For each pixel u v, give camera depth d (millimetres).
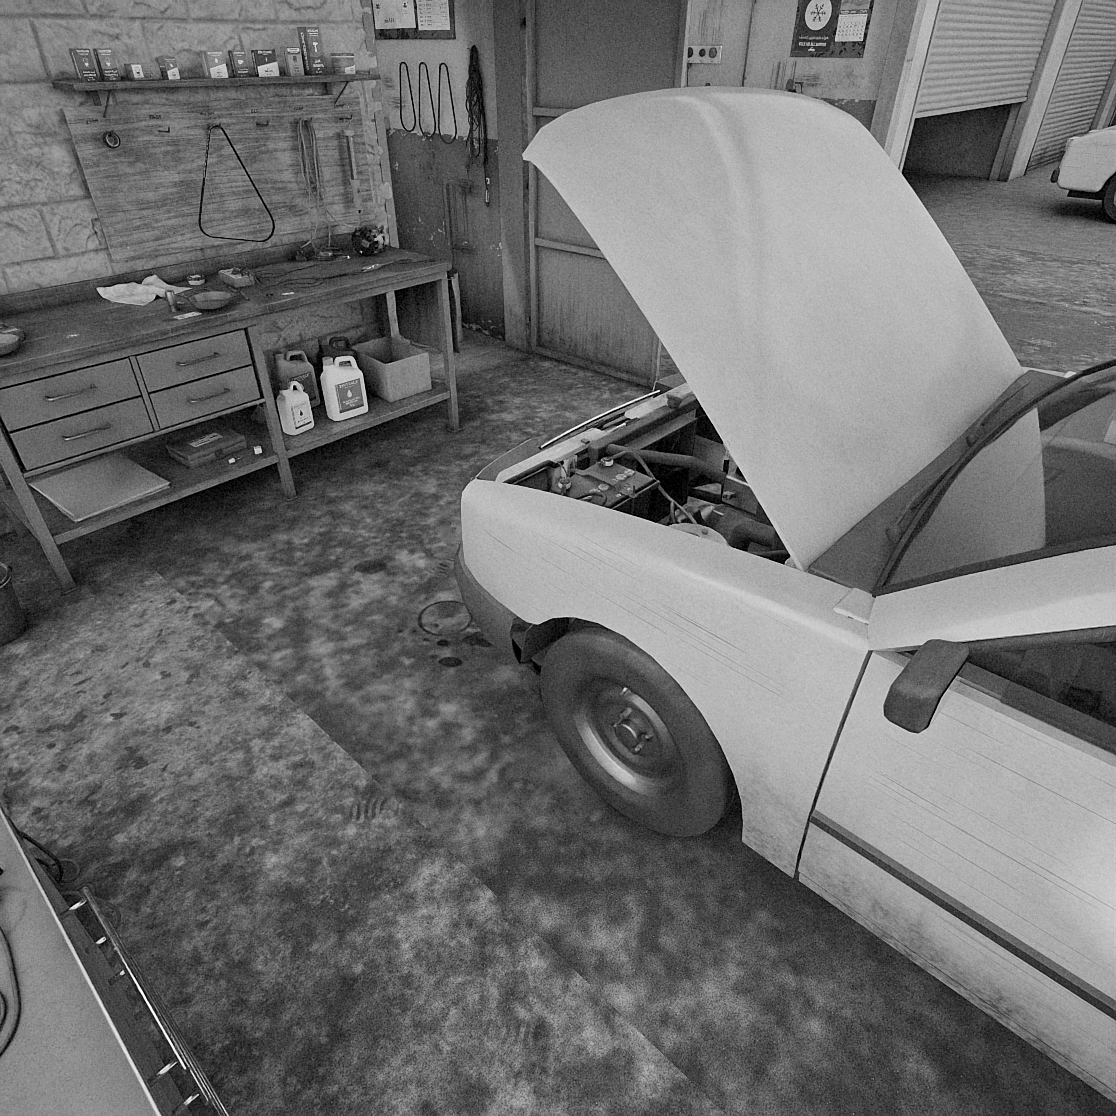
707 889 1839
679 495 2760
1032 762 1089
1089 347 5121
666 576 1476
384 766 2148
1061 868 1112
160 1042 1557
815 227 1769
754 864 1894
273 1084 1494
